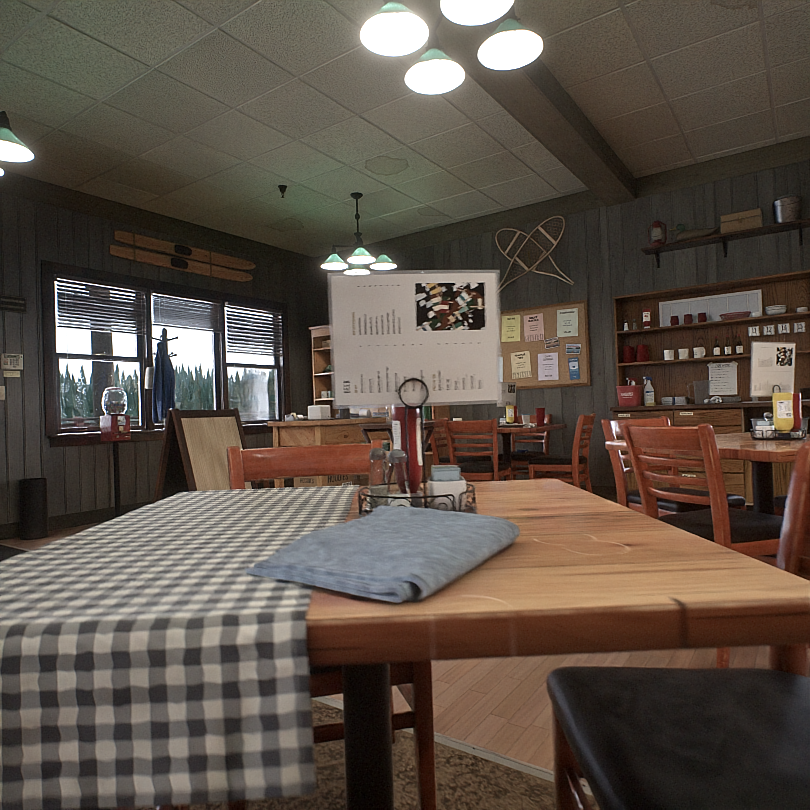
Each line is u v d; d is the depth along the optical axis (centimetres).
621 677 96.4
